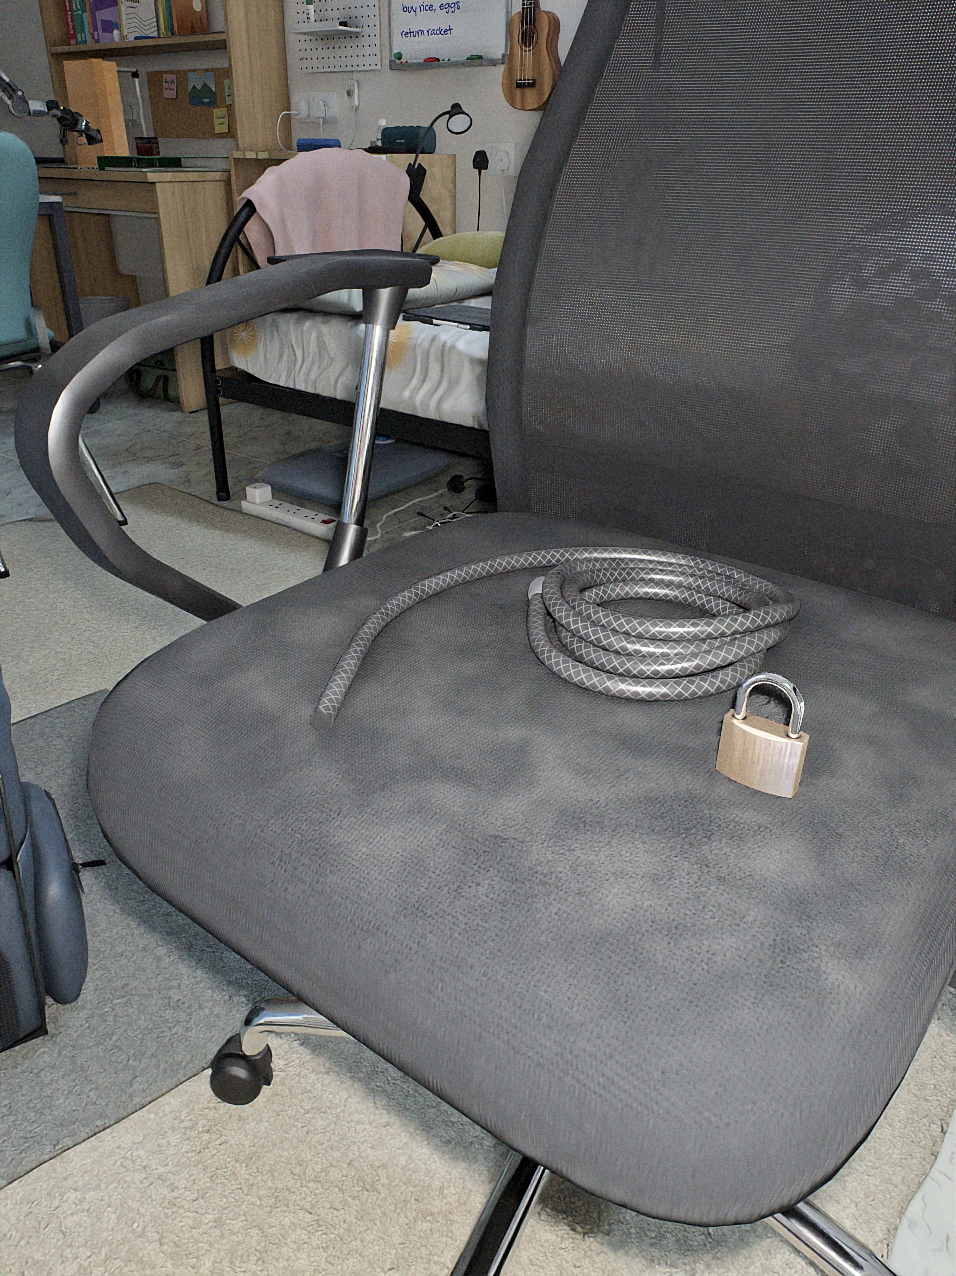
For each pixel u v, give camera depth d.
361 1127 0.889
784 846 0.436
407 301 2.130
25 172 1.882
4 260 1.931
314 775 0.500
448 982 0.410
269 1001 0.870
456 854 0.446
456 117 2.619
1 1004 0.891
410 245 2.856
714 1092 0.356
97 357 0.570
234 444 2.937
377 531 2.284
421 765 0.498
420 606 0.660
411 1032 0.420
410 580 0.698
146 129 3.702
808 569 0.759
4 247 1.916
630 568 0.689
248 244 3.186
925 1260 0.792
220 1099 0.902
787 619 0.594
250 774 0.510
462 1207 0.823
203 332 0.621
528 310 0.793
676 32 0.732
